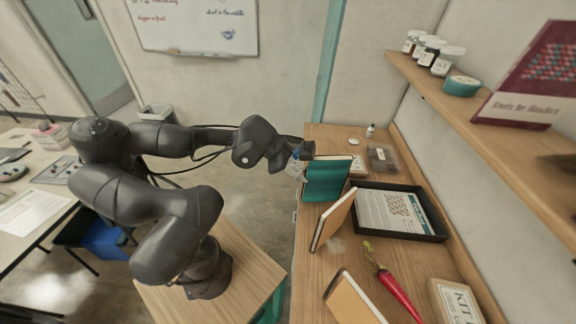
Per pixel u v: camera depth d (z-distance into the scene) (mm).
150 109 2512
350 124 1331
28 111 2893
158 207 481
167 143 595
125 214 447
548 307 445
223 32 1877
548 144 419
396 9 912
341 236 746
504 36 611
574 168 365
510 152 396
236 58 2030
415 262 682
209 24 1849
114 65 3076
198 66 2135
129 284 1404
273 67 2041
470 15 749
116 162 539
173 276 418
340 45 1036
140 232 1690
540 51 368
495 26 644
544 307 451
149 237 417
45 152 1280
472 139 441
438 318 560
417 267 670
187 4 1768
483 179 628
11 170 1151
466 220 672
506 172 363
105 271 1463
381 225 771
